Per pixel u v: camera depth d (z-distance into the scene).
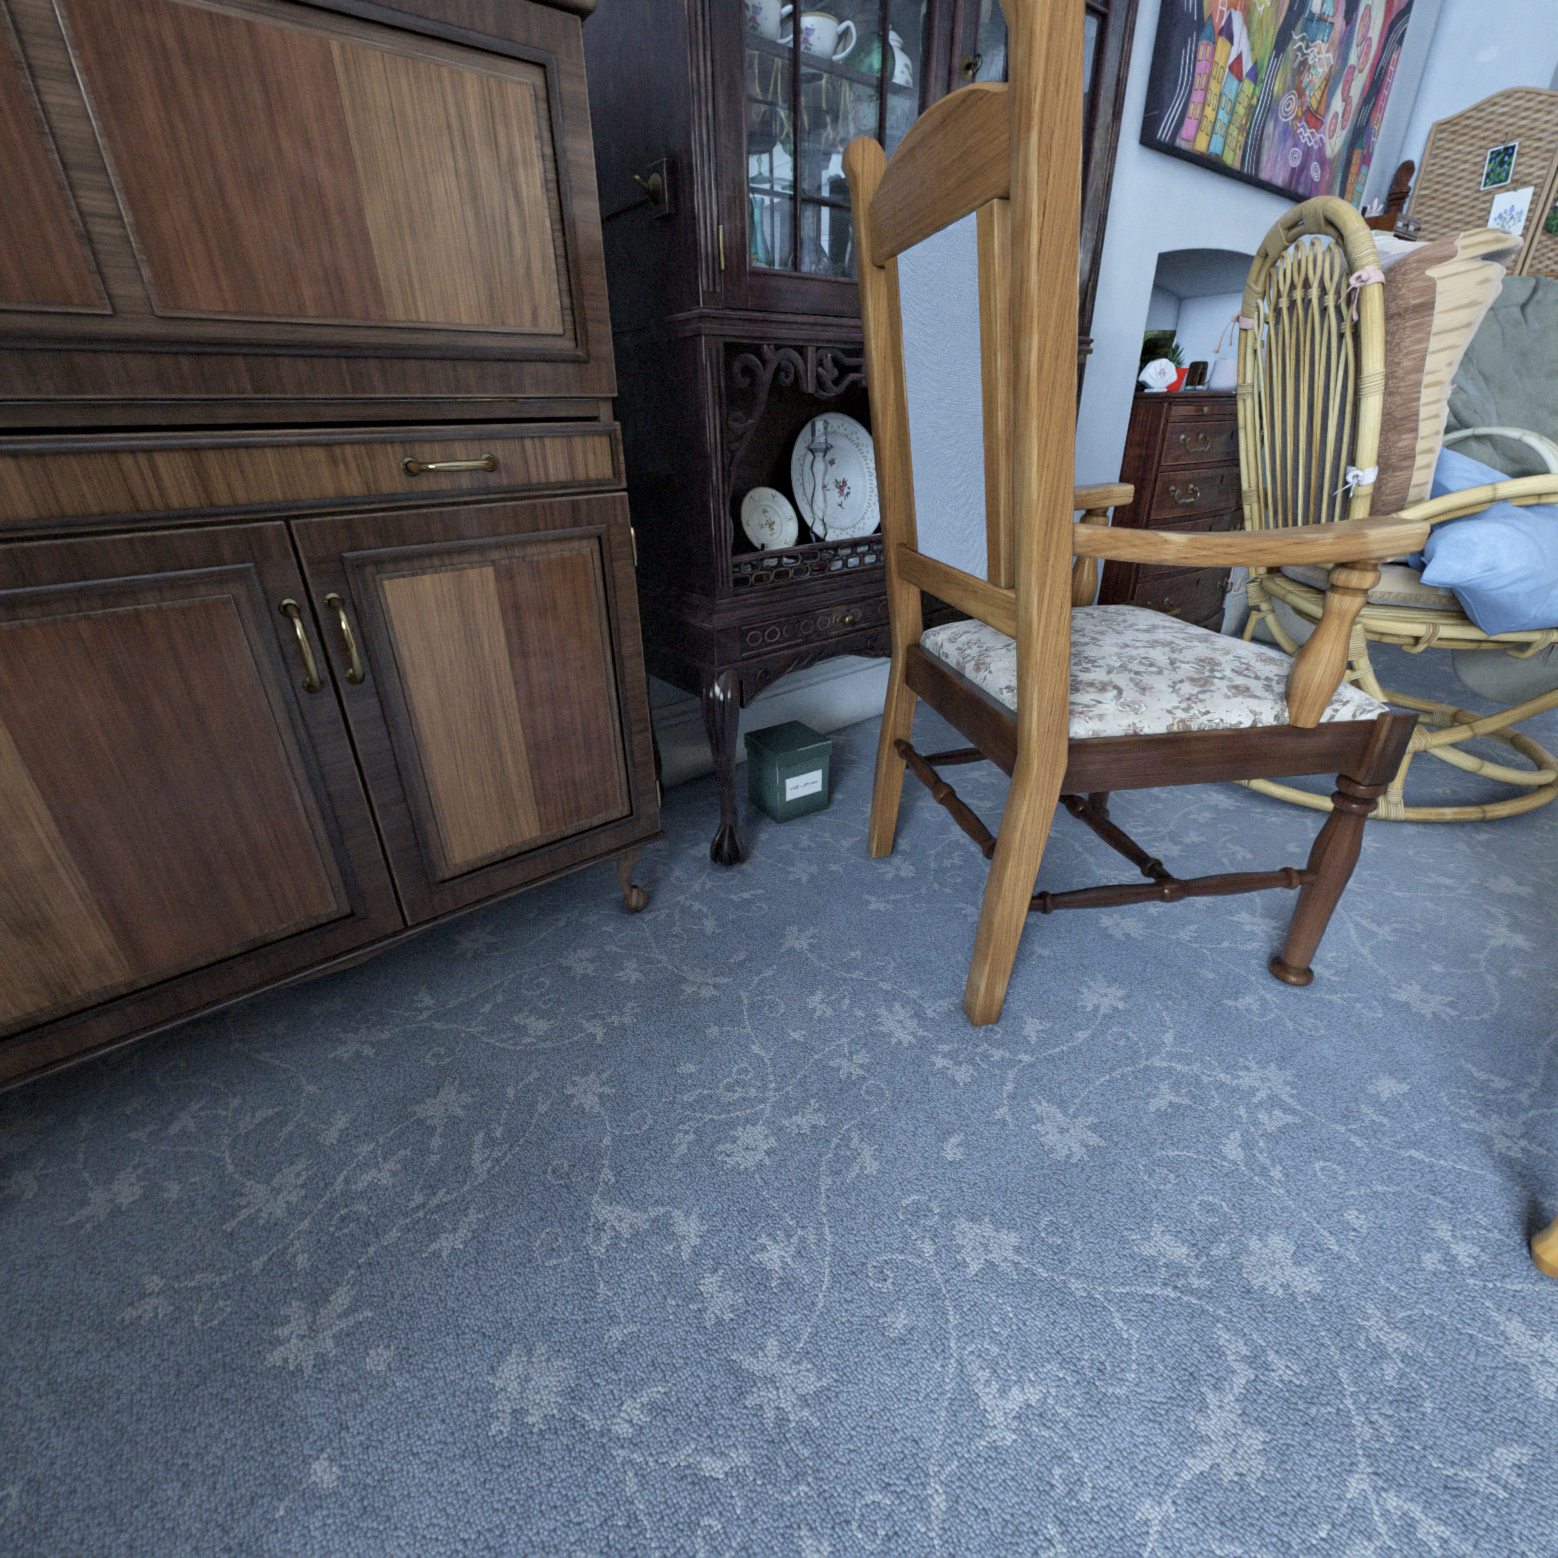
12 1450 0.619
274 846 0.837
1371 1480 0.585
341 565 0.791
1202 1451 0.603
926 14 1.112
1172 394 1.876
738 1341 0.682
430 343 0.775
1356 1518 0.565
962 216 0.747
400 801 0.913
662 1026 1.036
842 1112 0.903
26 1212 0.808
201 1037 1.035
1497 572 1.178
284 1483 0.597
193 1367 0.672
